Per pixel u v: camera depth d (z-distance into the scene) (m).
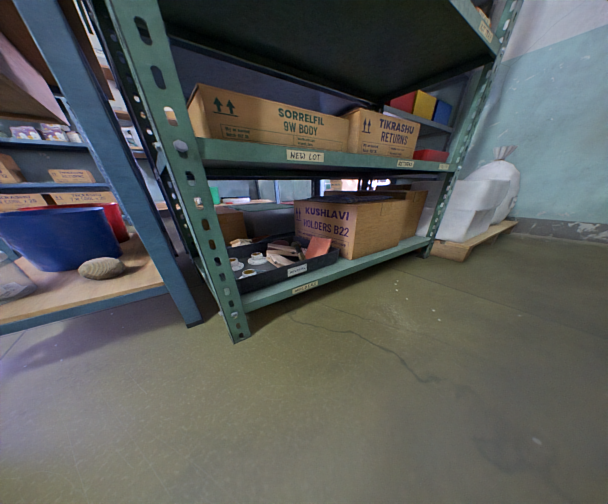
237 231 0.776
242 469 0.230
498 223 1.130
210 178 0.940
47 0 0.203
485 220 0.895
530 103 1.041
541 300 0.542
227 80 0.650
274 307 0.537
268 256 0.586
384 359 0.370
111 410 0.295
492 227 1.067
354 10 0.400
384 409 0.288
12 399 0.314
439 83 1.259
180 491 0.215
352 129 0.438
